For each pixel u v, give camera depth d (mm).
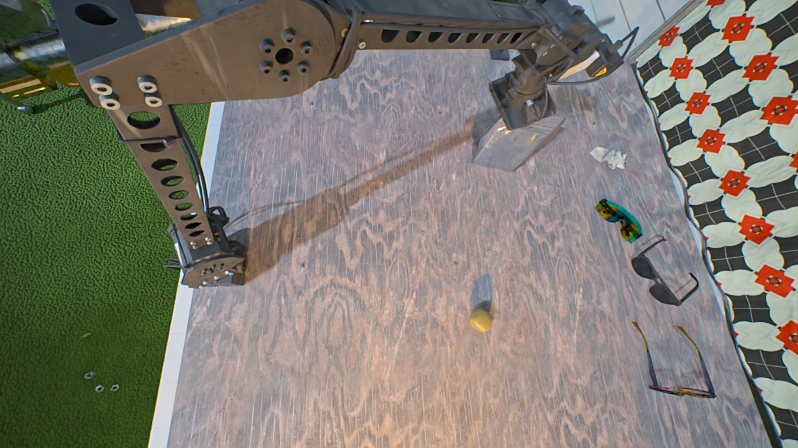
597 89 914
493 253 687
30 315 1131
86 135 1376
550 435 584
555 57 392
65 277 1187
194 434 497
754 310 693
